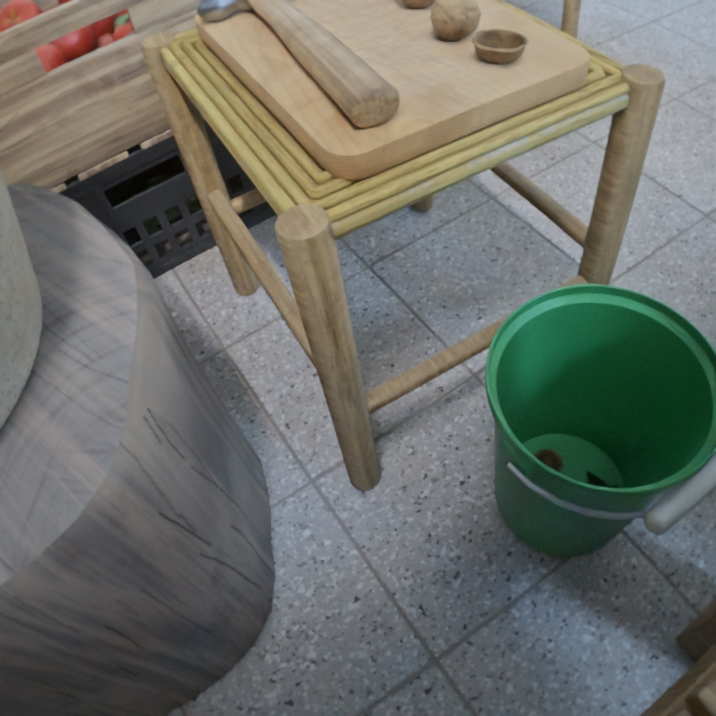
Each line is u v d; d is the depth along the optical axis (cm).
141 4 56.1
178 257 79.8
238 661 50.2
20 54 52.6
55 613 28.7
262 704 47.9
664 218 75.6
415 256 76.4
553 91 37.1
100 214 69.3
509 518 52.1
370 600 52.3
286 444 62.8
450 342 67.9
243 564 45.8
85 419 30.8
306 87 38.3
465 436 60.8
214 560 40.1
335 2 46.1
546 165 84.4
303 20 39.5
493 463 58.7
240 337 72.0
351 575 53.8
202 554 38.4
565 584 50.8
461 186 83.5
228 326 73.2
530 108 37.5
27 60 53.4
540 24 40.5
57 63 64.5
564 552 50.6
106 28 75.0
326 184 34.8
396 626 50.6
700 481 36.3
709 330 64.5
